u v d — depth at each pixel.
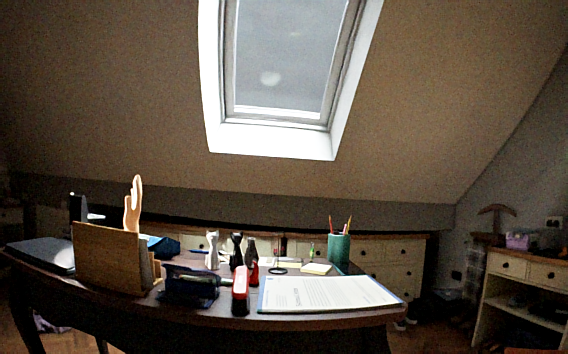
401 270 2.166
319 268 0.716
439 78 1.288
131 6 0.724
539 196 1.383
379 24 1.037
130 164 1.493
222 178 1.741
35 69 0.667
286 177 1.809
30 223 1.222
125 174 1.559
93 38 0.754
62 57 0.731
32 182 1.260
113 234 0.341
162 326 0.365
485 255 1.569
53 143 1.137
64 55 0.730
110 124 1.199
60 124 1.050
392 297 0.494
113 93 1.048
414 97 1.385
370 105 1.410
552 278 0.898
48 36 0.581
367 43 1.156
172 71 1.064
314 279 0.611
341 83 1.627
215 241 0.623
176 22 0.872
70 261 0.333
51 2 0.446
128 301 0.312
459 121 1.547
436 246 2.603
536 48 1.085
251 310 0.402
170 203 1.729
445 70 1.247
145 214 2.058
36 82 0.733
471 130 1.616
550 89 1.247
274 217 1.933
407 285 2.184
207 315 0.350
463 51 1.150
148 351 0.348
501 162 1.780
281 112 1.849
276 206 1.943
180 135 1.393
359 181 1.928
